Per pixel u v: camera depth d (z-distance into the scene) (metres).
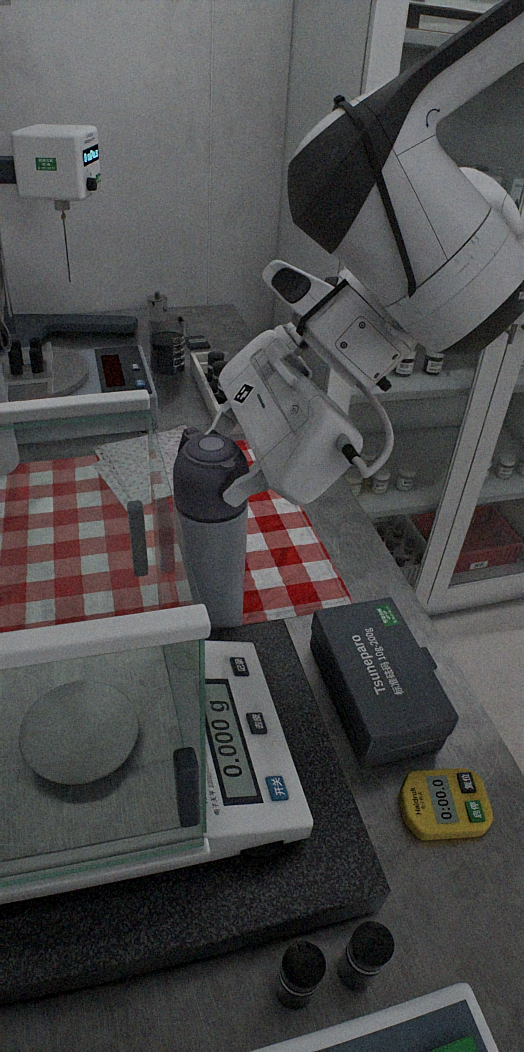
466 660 1.771
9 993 0.392
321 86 1.060
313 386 0.485
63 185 0.999
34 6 1.027
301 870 0.462
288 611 0.732
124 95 1.158
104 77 1.129
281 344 0.560
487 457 1.484
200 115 1.216
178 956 0.422
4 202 1.222
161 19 1.091
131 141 1.215
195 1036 0.407
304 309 0.493
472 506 1.579
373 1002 0.429
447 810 0.533
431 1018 0.328
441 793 0.546
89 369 1.028
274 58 1.181
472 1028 0.324
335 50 0.984
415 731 0.558
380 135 0.343
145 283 1.411
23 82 1.098
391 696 0.580
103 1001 0.420
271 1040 0.407
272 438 0.501
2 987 0.386
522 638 1.845
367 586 0.772
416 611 0.744
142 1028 0.408
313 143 0.359
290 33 1.159
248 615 0.723
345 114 0.350
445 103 0.353
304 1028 0.414
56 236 1.293
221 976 0.438
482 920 0.477
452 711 0.570
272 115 1.250
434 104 0.351
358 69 0.918
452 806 0.536
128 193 1.277
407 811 0.533
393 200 0.357
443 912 0.481
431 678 0.599
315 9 1.033
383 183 0.351
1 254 1.130
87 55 1.098
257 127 1.258
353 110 0.346
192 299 1.465
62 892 0.437
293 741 0.551
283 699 0.585
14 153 0.972
